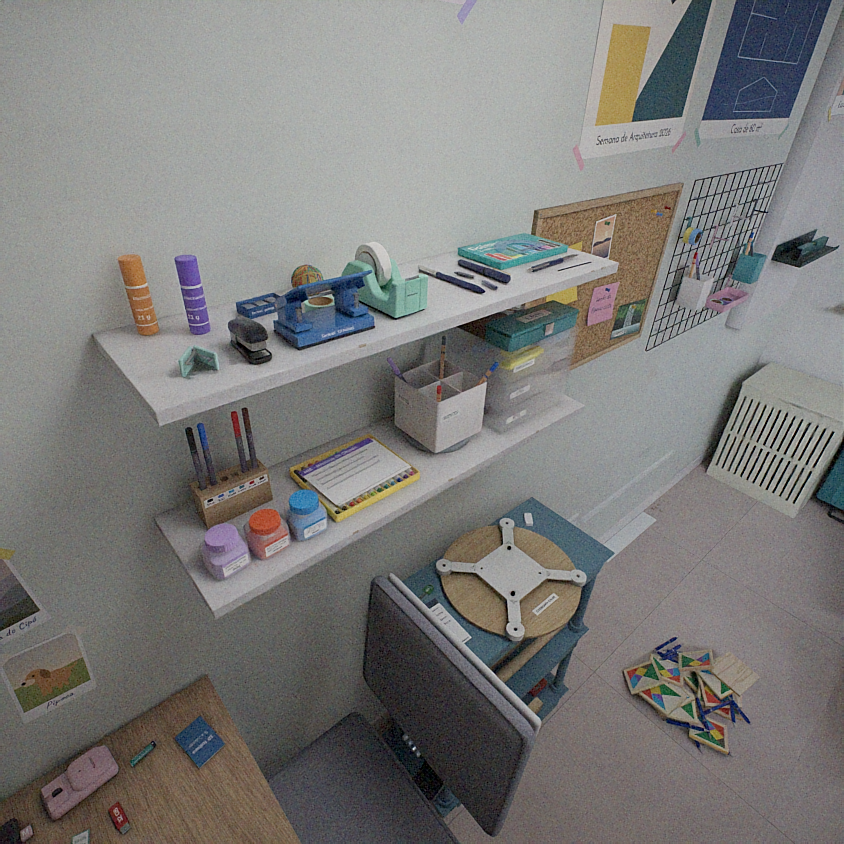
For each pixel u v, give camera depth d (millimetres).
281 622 1130
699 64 1232
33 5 492
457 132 869
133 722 956
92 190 583
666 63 1150
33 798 854
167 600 903
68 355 639
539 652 1514
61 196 568
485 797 909
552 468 1680
